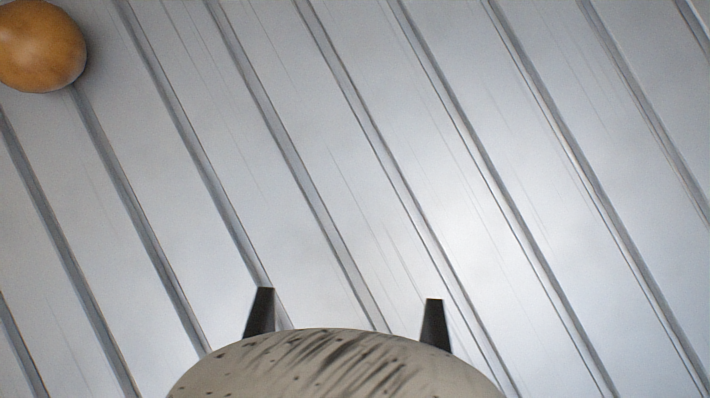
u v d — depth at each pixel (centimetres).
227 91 35.9
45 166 36.1
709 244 34.1
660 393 33.7
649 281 34.6
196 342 35.5
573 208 34.5
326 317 34.8
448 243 34.7
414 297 34.6
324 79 35.7
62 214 35.9
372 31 35.7
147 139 35.9
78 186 35.9
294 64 35.8
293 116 35.6
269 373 8.4
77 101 36.7
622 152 34.6
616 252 34.3
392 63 35.5
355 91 36.4
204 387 8.7
